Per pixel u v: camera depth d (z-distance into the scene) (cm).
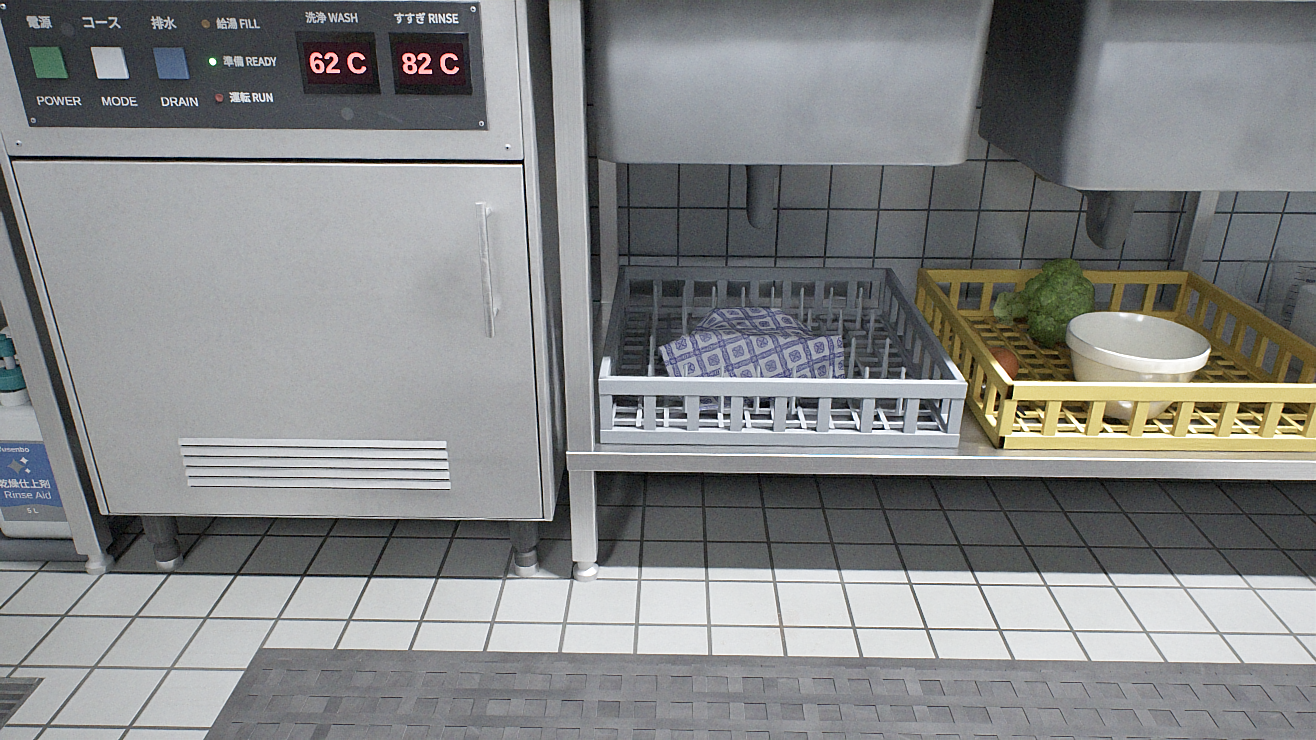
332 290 117.3
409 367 121.5
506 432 125.2
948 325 154.7
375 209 112.9
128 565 141.0
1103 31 112.5
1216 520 153.4
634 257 186.8
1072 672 120.3
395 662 121.4
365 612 131.3
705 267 171.1
